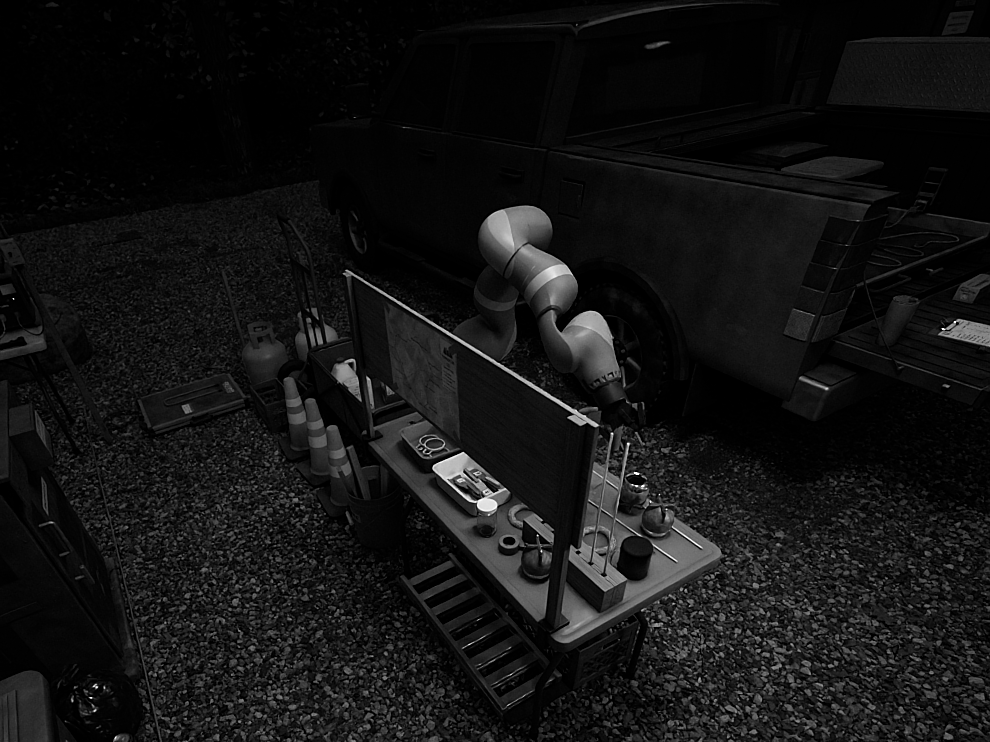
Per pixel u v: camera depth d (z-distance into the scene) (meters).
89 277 6.493
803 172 3.101
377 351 1.857
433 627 2.403
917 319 2.519
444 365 1.491
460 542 1.761
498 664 2.275
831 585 2.476
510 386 1.260
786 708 2.065
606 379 1.443
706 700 2.110
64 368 4.630
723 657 2.249
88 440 3.786
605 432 1.494
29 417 1.945
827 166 3.189
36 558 1.868
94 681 1.996
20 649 2.019
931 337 2.385
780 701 2.094
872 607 2.369
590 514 1.809
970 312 2.528
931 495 2.857
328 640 2.425
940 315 2.533
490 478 1.917
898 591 2.436
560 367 1.481
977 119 2.939
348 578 2.690
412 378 1.697
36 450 1.922
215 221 8.102
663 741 1.998
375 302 1.724
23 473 1.844
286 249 6.830
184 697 2.259
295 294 5.616
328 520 3.006
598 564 1.531
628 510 1.799
